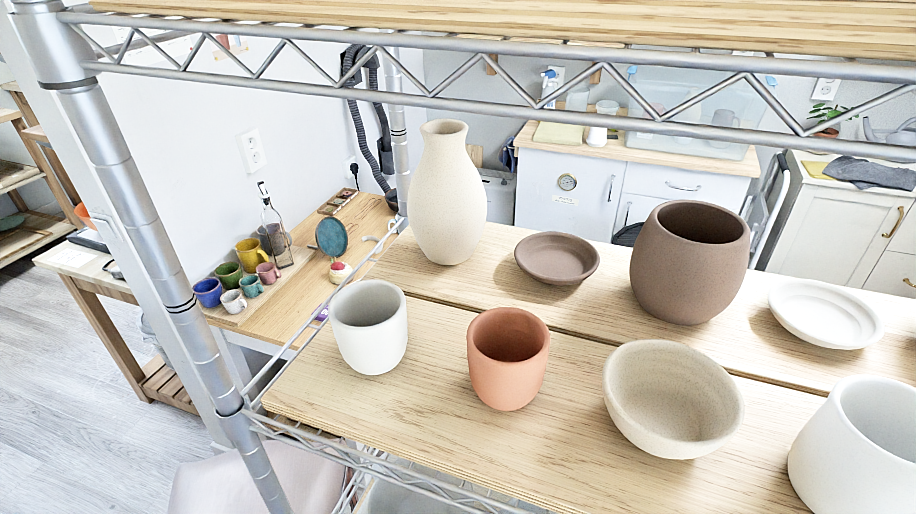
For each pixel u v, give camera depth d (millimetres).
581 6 192
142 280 1375
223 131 1510
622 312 596
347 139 2158
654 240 535
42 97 1074
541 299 618
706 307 534
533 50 200
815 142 183
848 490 360
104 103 326
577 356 539
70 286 1763
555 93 208
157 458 1938
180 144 1377
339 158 2129
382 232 1858
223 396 490
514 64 2536
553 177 2314
